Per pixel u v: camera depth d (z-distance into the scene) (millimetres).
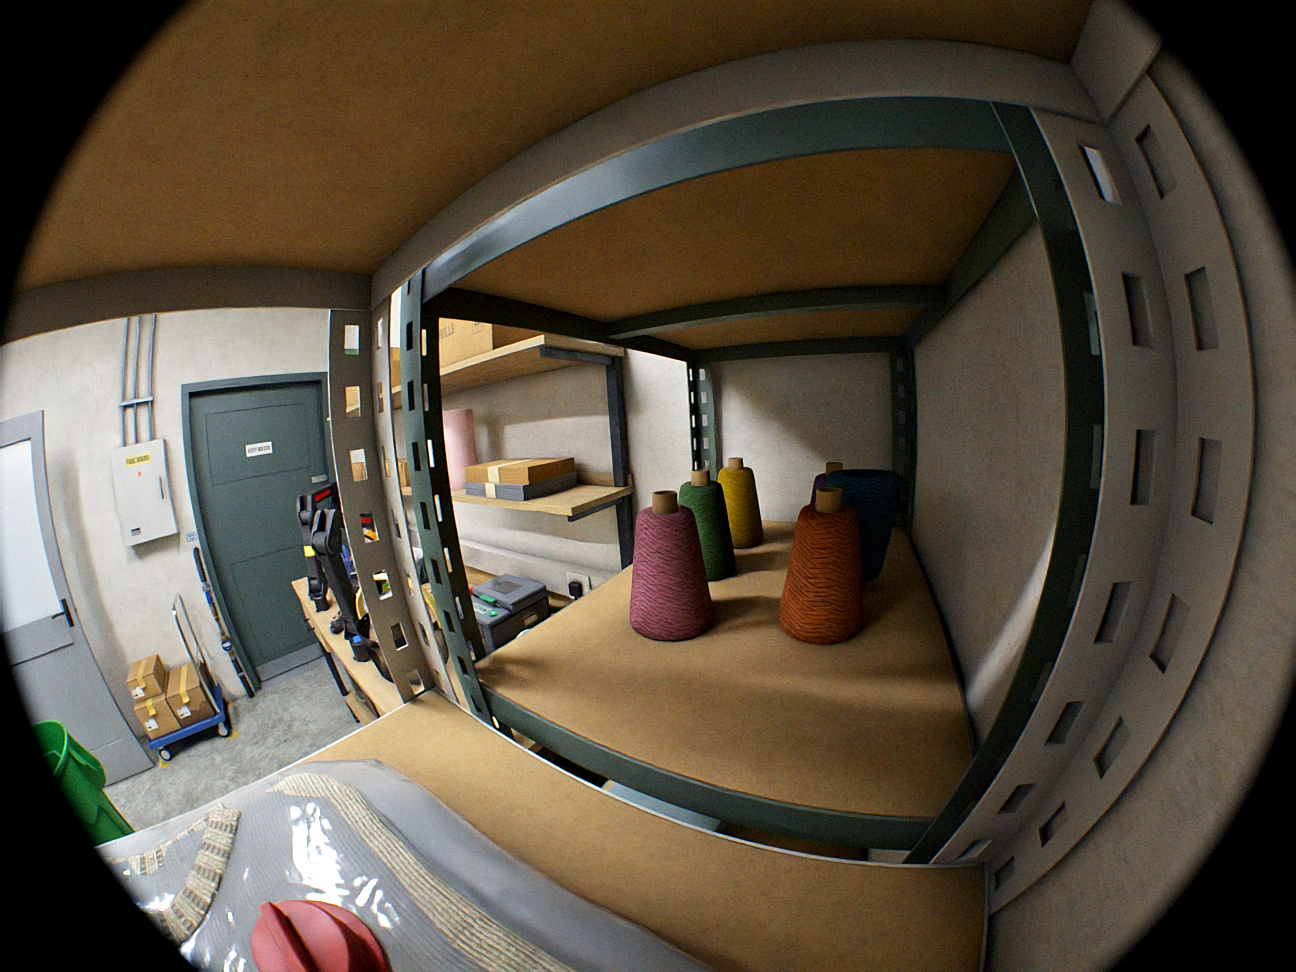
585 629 403
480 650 341
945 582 357
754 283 366
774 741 223
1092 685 61
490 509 1272
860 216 201
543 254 264
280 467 1779
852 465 705
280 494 1780
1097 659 61
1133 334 59
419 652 279
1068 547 86
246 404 1512
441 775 186
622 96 105
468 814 158
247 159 56
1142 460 63
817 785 176
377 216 151
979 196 136
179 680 754
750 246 271
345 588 794
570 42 71
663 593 369
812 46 69
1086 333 71
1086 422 77
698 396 813
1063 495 86
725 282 364
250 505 1569
